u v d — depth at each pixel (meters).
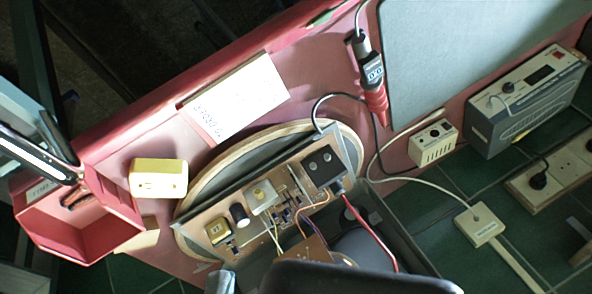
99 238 0.633
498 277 0.967
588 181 1.019
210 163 0.657
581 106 1.120
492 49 0.837
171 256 0.841
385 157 0.975
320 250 0.577
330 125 0.689
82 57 1.138
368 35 0.650
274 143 0.674
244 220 0.682
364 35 0.613
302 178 0.744
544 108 0.965
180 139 0.618
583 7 0.887
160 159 0.604
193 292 1.160
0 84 0.455
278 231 0.852
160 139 0.599
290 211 0.814
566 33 0.961
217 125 0.620
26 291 0.952
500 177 1.084
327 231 0.930
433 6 0.660
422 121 0.921
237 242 0.727
